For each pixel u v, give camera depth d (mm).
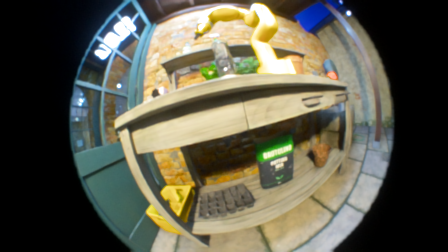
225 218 337
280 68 261
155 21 506
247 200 423
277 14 802
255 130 812
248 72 565
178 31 666
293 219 314
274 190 472
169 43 669
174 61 514
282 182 497
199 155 757
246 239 271
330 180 433
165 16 527
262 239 244
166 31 650
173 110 210
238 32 766
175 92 173
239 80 190
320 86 293
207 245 214
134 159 173
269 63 274
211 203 427
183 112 214
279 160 488
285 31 856
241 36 765
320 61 985
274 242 190
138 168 176
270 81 200
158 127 205
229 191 520
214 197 477
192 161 688
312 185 357
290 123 866
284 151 485
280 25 851
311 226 173
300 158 709
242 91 231
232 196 488
